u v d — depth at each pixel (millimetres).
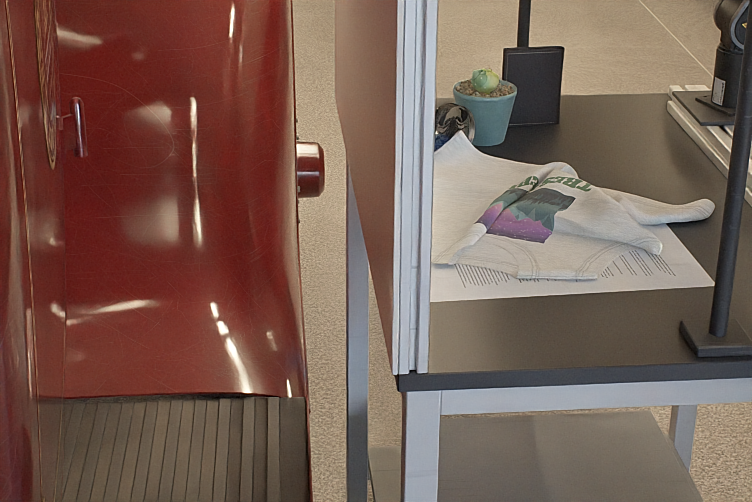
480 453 2058
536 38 5529
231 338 2035
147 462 1792
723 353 1375
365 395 2279
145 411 1908
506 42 5472
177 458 1808
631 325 1437
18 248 1013
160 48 2148
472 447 2073
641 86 4966
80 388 1944
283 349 2059
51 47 1412
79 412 1903
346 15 1804
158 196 2110
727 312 1381
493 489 1973
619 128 1998
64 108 2116
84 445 1835
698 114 1916
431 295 1496
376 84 1404
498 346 1393
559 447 2075
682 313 1463
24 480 1070
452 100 2109
